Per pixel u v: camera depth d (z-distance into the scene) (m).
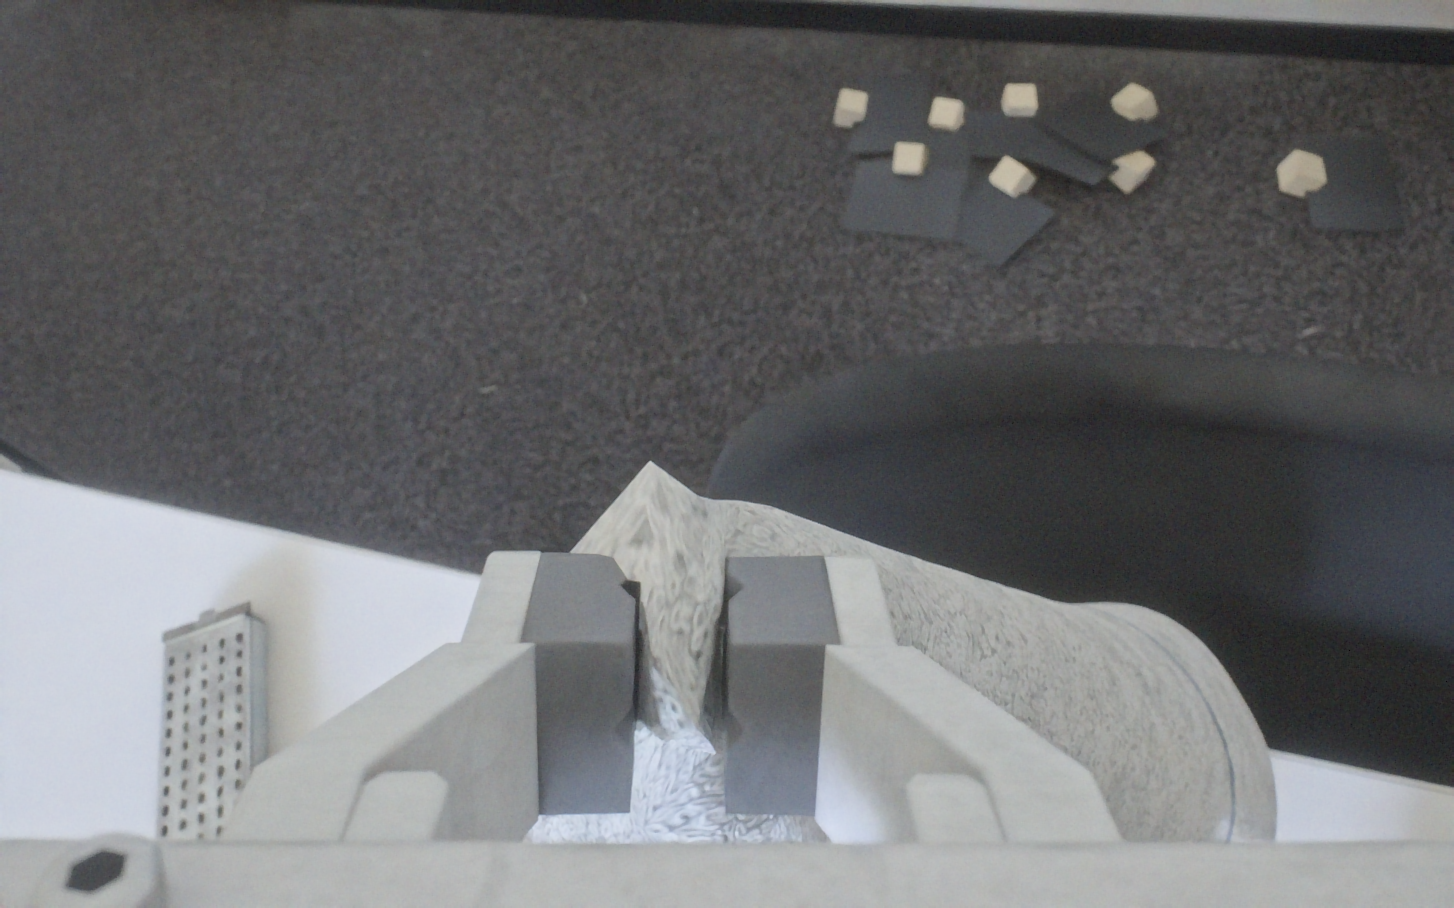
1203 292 1.348
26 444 1.624
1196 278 1.361
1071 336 1.353
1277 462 0.392
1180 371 0.405
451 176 1.753
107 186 1.926
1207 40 1.545
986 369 0.425
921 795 0.080
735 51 1.775
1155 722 0.243
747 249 1.540
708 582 0.108
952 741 0.085
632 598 0.105
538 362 1.507
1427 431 0.373
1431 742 0.438
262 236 1.768
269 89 1.984
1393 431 0.376
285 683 0.485
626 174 1.673
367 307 1.632
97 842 0.060
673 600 0.106
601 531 0.115
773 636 0.100
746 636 0.100
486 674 0.093
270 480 1.491
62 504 0.569
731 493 0.466
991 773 0.082
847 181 1.571
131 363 1.671
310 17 2.083
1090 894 0.062
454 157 1.776
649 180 1.655
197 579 0.525
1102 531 0.435
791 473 0.446
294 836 0.075
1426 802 0.369
